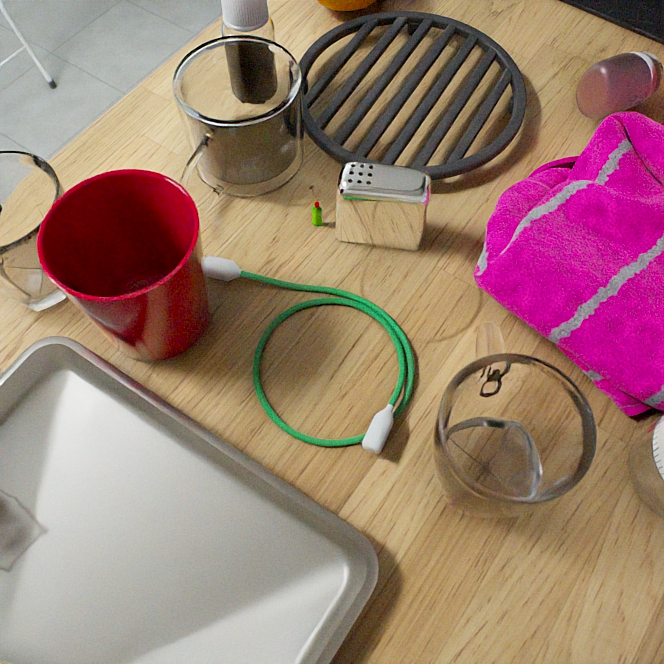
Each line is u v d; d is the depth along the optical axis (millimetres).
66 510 365
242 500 368
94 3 1982
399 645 334
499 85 497
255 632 336
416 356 411
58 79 1826
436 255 446
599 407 394
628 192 419
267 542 357
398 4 570
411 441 385
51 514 364
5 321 424
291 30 554
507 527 362
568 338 379
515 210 422
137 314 342
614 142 430
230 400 397
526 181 441
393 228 428
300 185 475
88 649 332
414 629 338
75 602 343
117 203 376
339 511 366
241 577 349
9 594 344
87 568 351
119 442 384
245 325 421
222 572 350
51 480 373
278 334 418
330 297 431
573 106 511
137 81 1818
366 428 389
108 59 1862
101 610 341
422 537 359
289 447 384
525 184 438
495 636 336
